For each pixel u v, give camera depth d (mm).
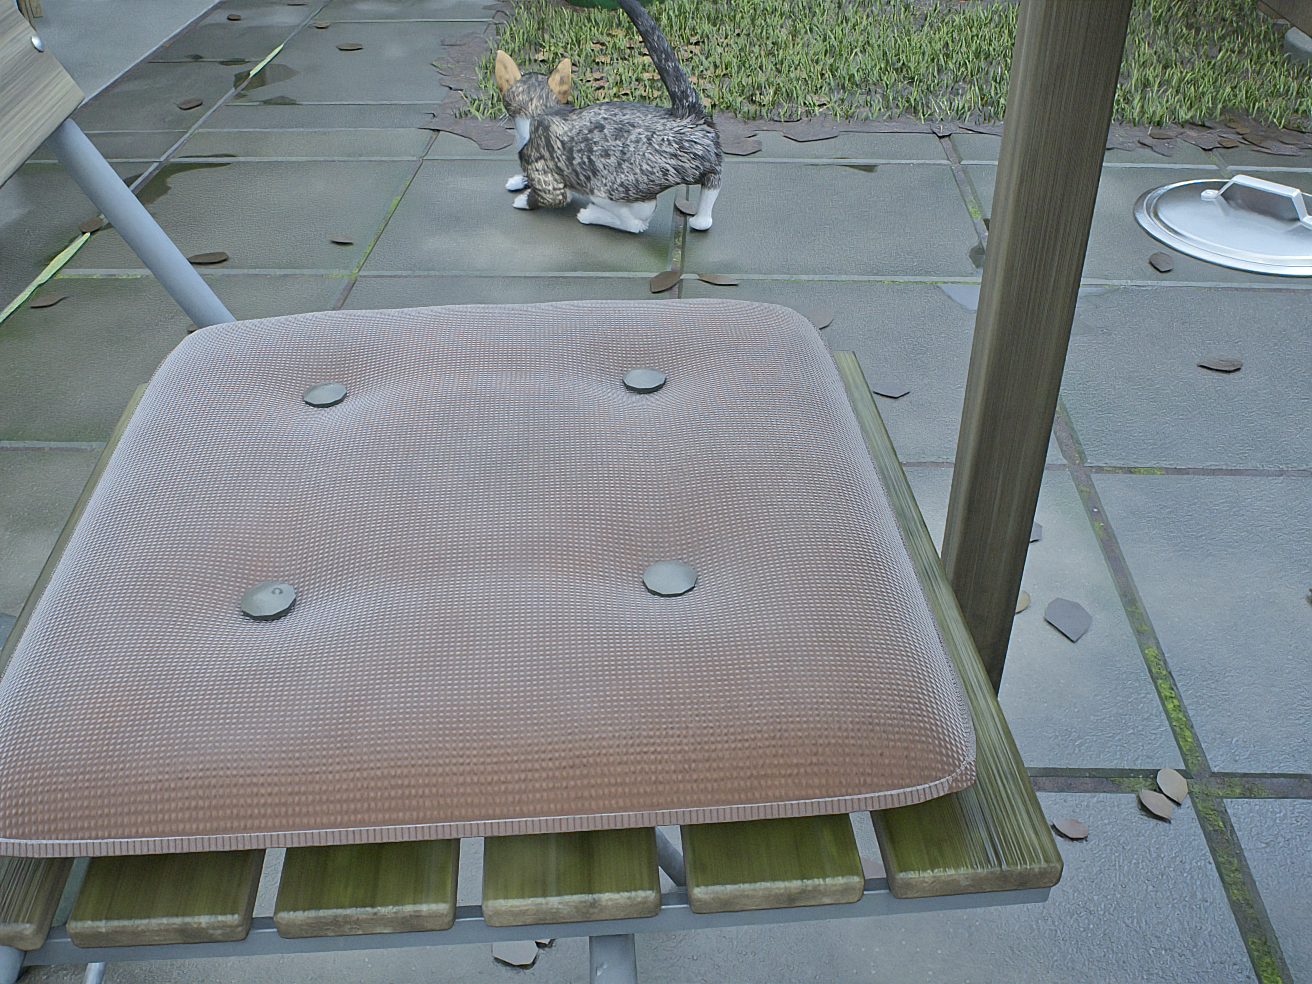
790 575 402
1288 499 1309
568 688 362
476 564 408
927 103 2350
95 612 393
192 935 355
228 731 352
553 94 1880
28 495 1339
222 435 473
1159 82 2428
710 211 1869
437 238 1876
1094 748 1024
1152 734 1036
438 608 389
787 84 2414
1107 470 1362
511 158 2152
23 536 1278
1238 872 924
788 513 428
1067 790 994
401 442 465
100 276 1798
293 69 2602
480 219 1932
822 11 2890
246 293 1735
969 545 895
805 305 1679
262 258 1828
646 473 449
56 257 1842
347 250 1845
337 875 366
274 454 462
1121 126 2254
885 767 355
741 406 486
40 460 1394
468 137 2235
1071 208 747
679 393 504
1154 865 927
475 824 346
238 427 477
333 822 345
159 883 363
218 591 408
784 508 430
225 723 354
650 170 1771
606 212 1882
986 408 829
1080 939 876
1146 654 1122
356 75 2556
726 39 2679
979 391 830
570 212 1949
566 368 517
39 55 548
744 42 2679
